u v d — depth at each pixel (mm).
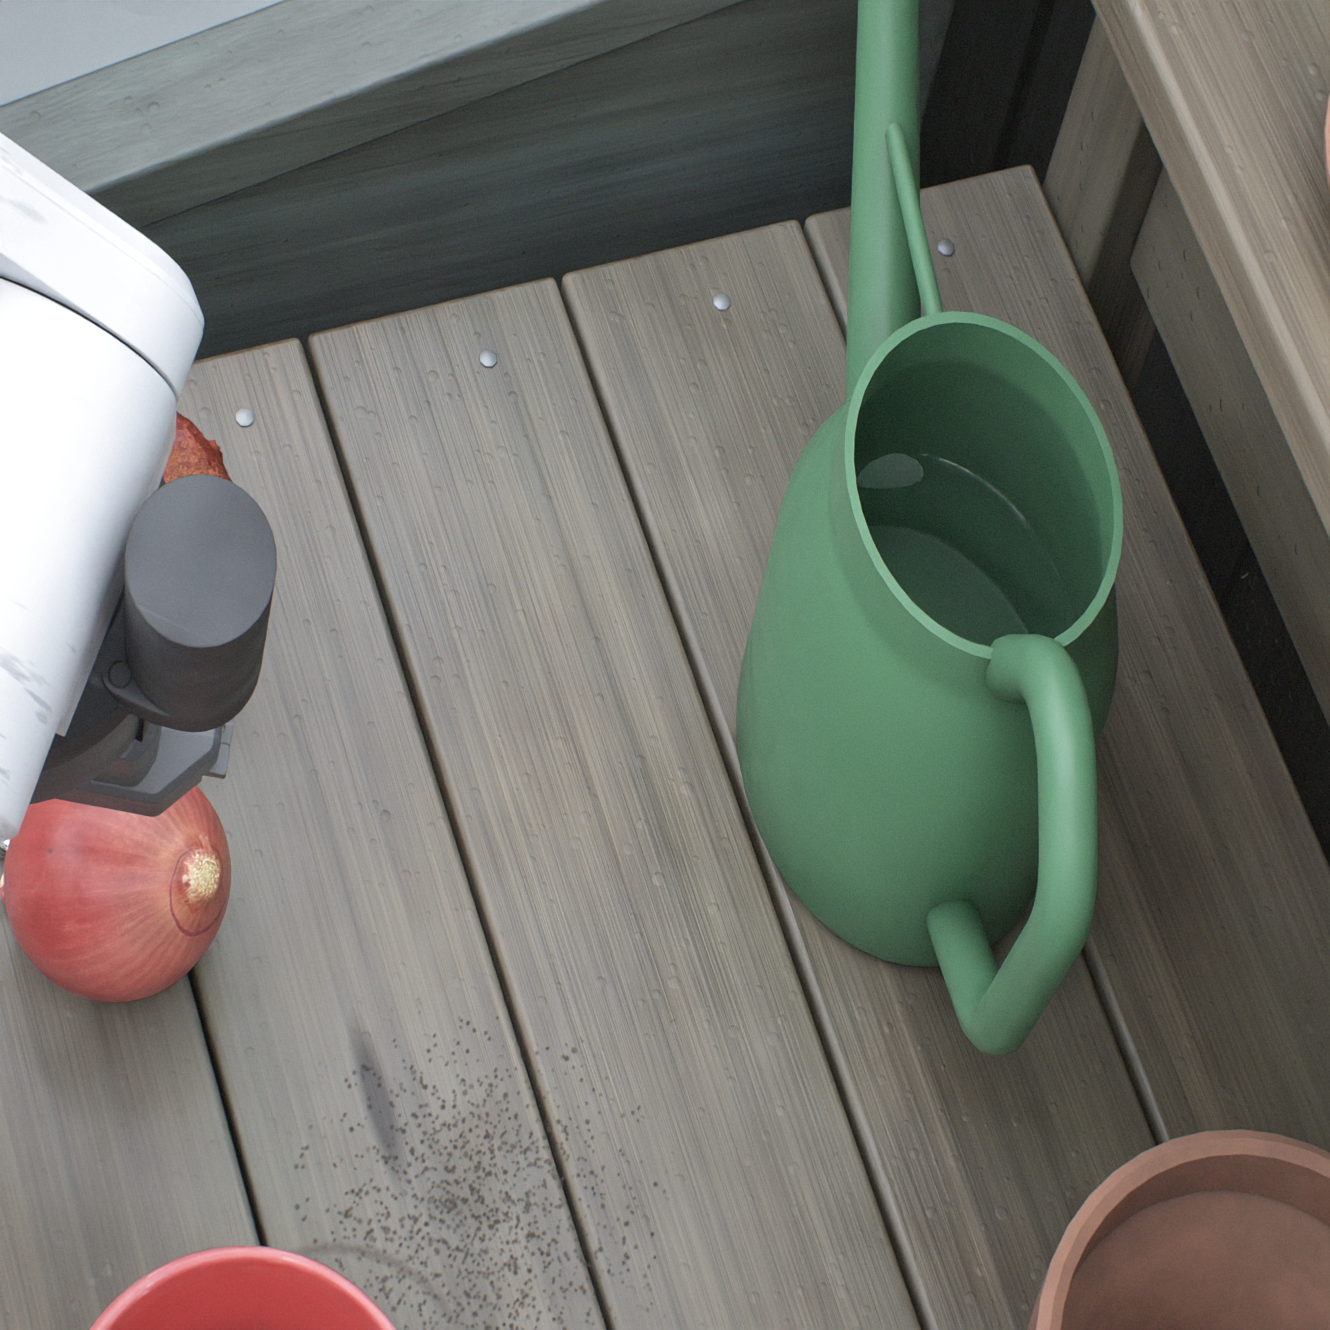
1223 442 1307
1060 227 1372
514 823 1208
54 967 1115
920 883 1157
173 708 849
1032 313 1342
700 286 1325
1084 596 1195
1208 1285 1089
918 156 1219
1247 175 911
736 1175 1159
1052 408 1153
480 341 1299
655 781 1224
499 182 1343
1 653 779
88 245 788
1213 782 1257
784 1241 1151
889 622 1100
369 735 1216
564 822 1211
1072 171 1352
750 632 1222
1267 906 1236
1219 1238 1072
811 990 1197
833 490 1125
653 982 1188
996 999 1092
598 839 1210
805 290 1331
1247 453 1290
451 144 1315
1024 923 1219
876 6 1202
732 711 1241
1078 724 1034
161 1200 1126
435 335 1297
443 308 1303
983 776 1116
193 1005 1160
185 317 810
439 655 1235
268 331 1362
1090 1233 1028
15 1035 1145
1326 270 900
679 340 1312
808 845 1181
